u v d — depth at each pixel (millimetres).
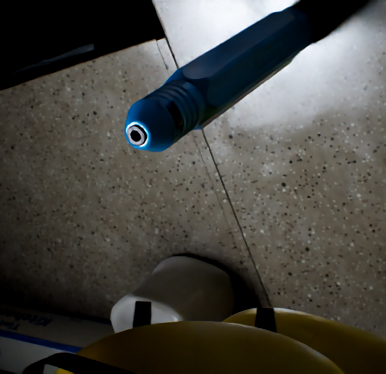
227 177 689
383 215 638
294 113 641
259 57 537
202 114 486
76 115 736
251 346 194
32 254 826
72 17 1845
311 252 680
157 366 187
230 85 508
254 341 197
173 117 463
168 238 741
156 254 754
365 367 370
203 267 722
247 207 692
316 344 381
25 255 831
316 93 626
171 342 194
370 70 600
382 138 616
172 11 655
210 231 717
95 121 729
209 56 515
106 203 758
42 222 803
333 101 622
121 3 1775
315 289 691
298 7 607
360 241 656
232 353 191
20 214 813
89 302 815
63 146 756
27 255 829
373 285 665
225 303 723
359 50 598
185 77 488
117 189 746
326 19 601
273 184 672
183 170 707
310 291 694
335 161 640
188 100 475
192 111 476
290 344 201
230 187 692
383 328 676
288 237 684
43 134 761
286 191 669
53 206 789
